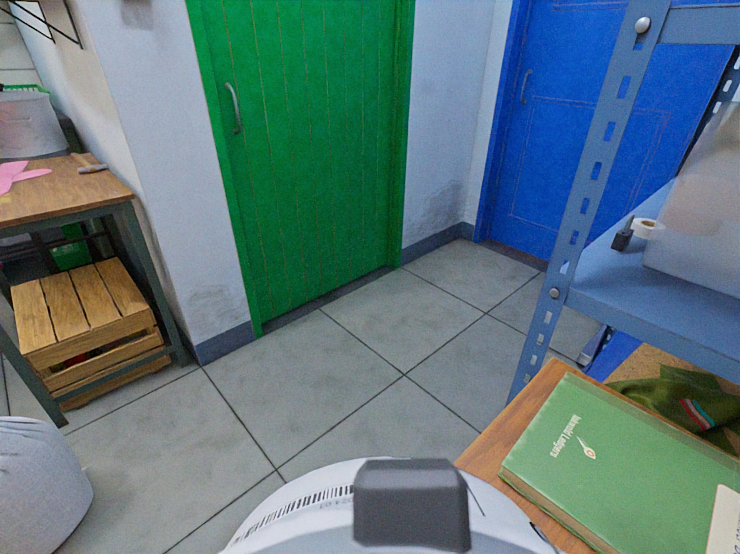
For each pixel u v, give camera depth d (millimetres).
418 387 1504
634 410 498
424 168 2054
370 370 1576
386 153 1904
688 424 878
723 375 478
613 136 468
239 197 1458
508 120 2167
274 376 1540
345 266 2037
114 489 1150
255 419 1367
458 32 1812
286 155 1524
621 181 1880
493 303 1980
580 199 525
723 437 879
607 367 1067
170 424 1342
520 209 2341
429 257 2373
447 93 1935
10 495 876
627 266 645
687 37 392
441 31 1734
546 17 1860
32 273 2153
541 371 586
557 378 574
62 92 1639
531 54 1970
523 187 2273
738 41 368
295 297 1877
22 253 1555
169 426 1335
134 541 1035
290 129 1489
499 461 461
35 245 1569
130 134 1079
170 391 1465
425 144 1980
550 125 2030
